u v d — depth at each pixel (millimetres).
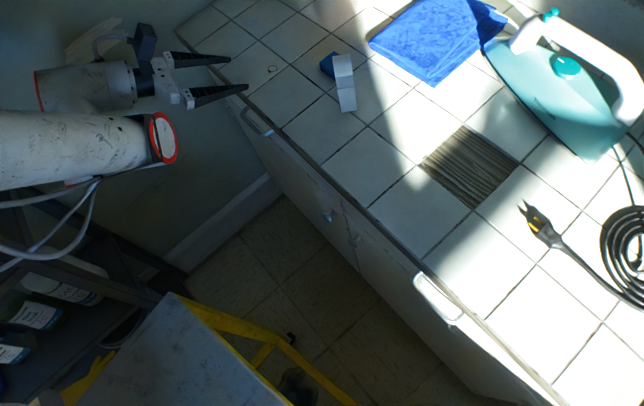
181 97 600
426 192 553
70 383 1299
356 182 582
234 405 518
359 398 1238
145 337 586
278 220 1587
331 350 1323
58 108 514
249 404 515
